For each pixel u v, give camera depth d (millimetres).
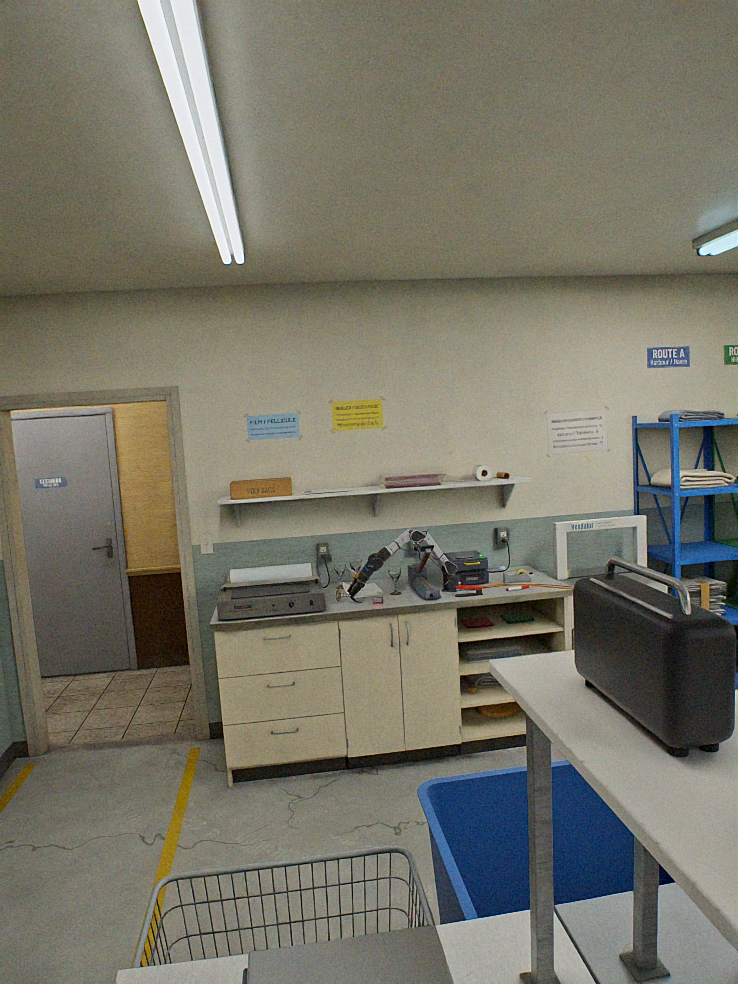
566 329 4100
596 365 4148
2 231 2545
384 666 3469
